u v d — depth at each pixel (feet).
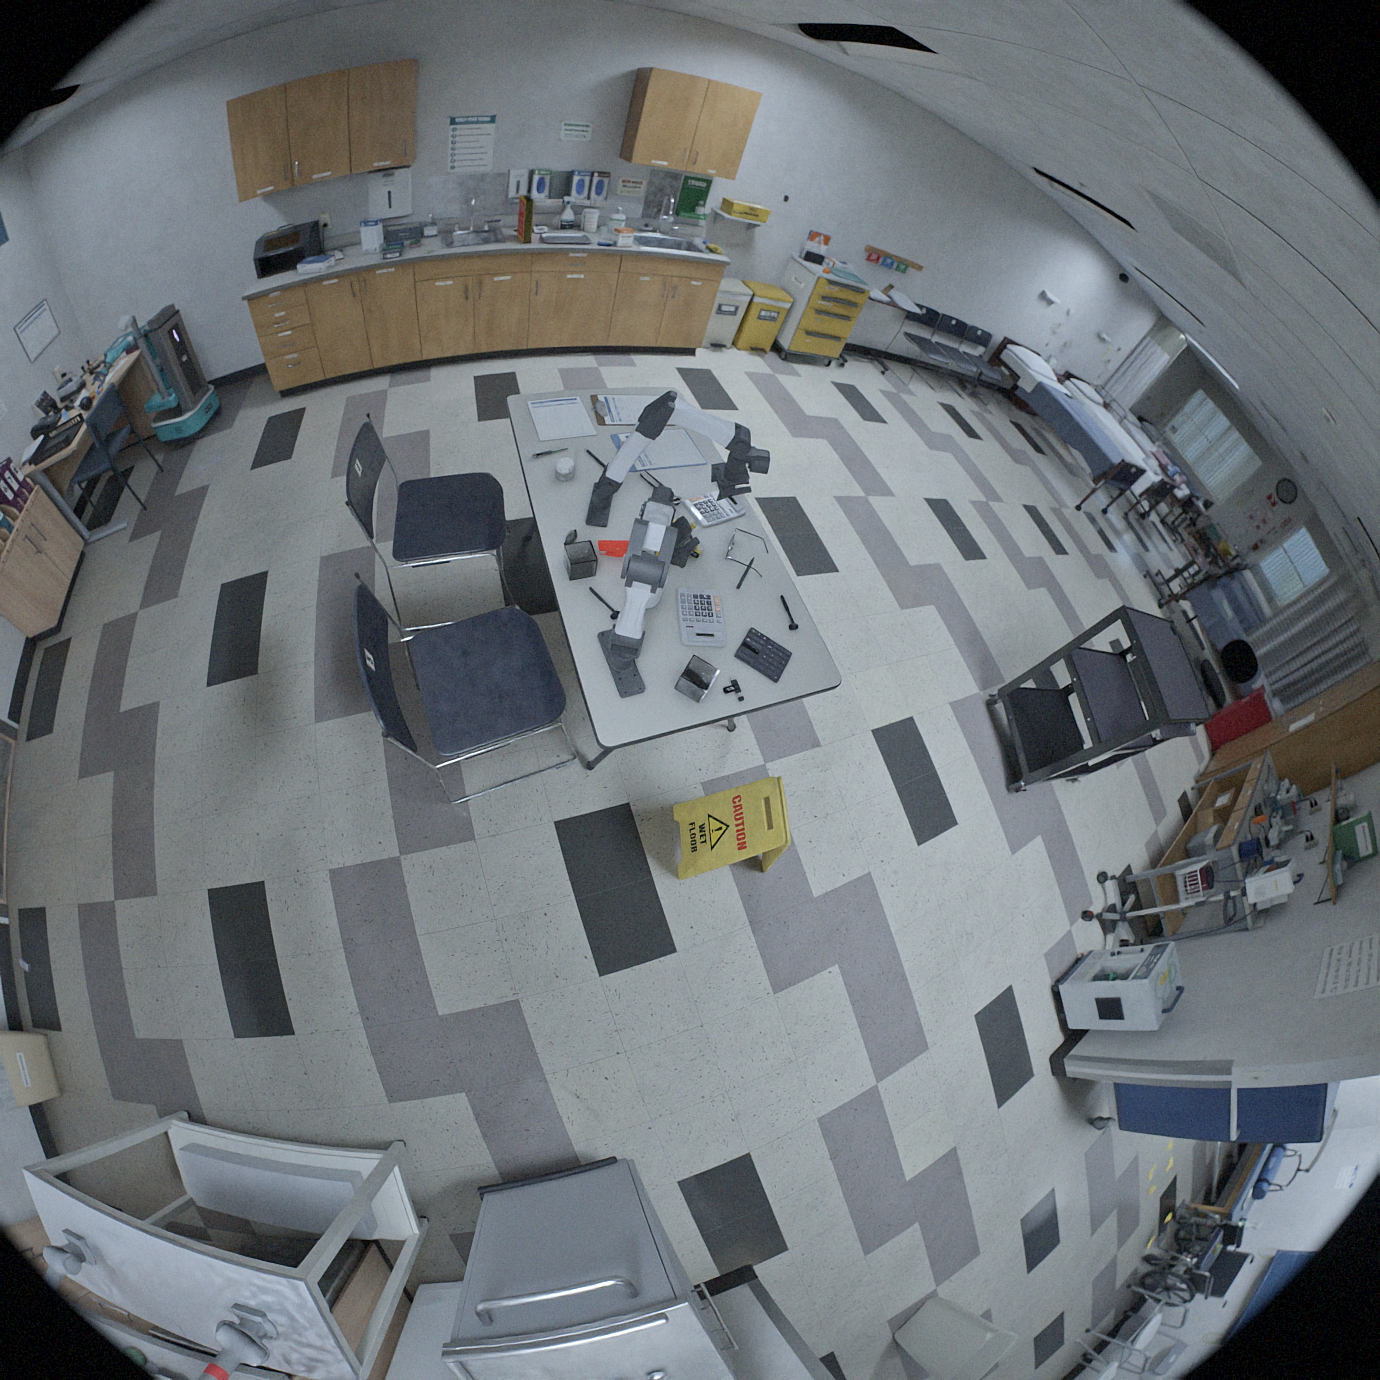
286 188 4.482
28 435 3.543
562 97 5.384
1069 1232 3.695
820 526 9.319
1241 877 4.690
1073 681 6.242
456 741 4.658
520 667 5.147
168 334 5.034
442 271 7.266
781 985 5.575
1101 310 12.594
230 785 5.034
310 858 4.994
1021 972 6.158
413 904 5.115
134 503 6.278
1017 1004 5.898
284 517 6.928
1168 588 13.626
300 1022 4.085
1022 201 8.390
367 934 4.812
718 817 5.374
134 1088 2.673
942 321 13.162
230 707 5.447
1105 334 13.930
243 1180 2.362
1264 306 2.496
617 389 6.143
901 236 10.039
